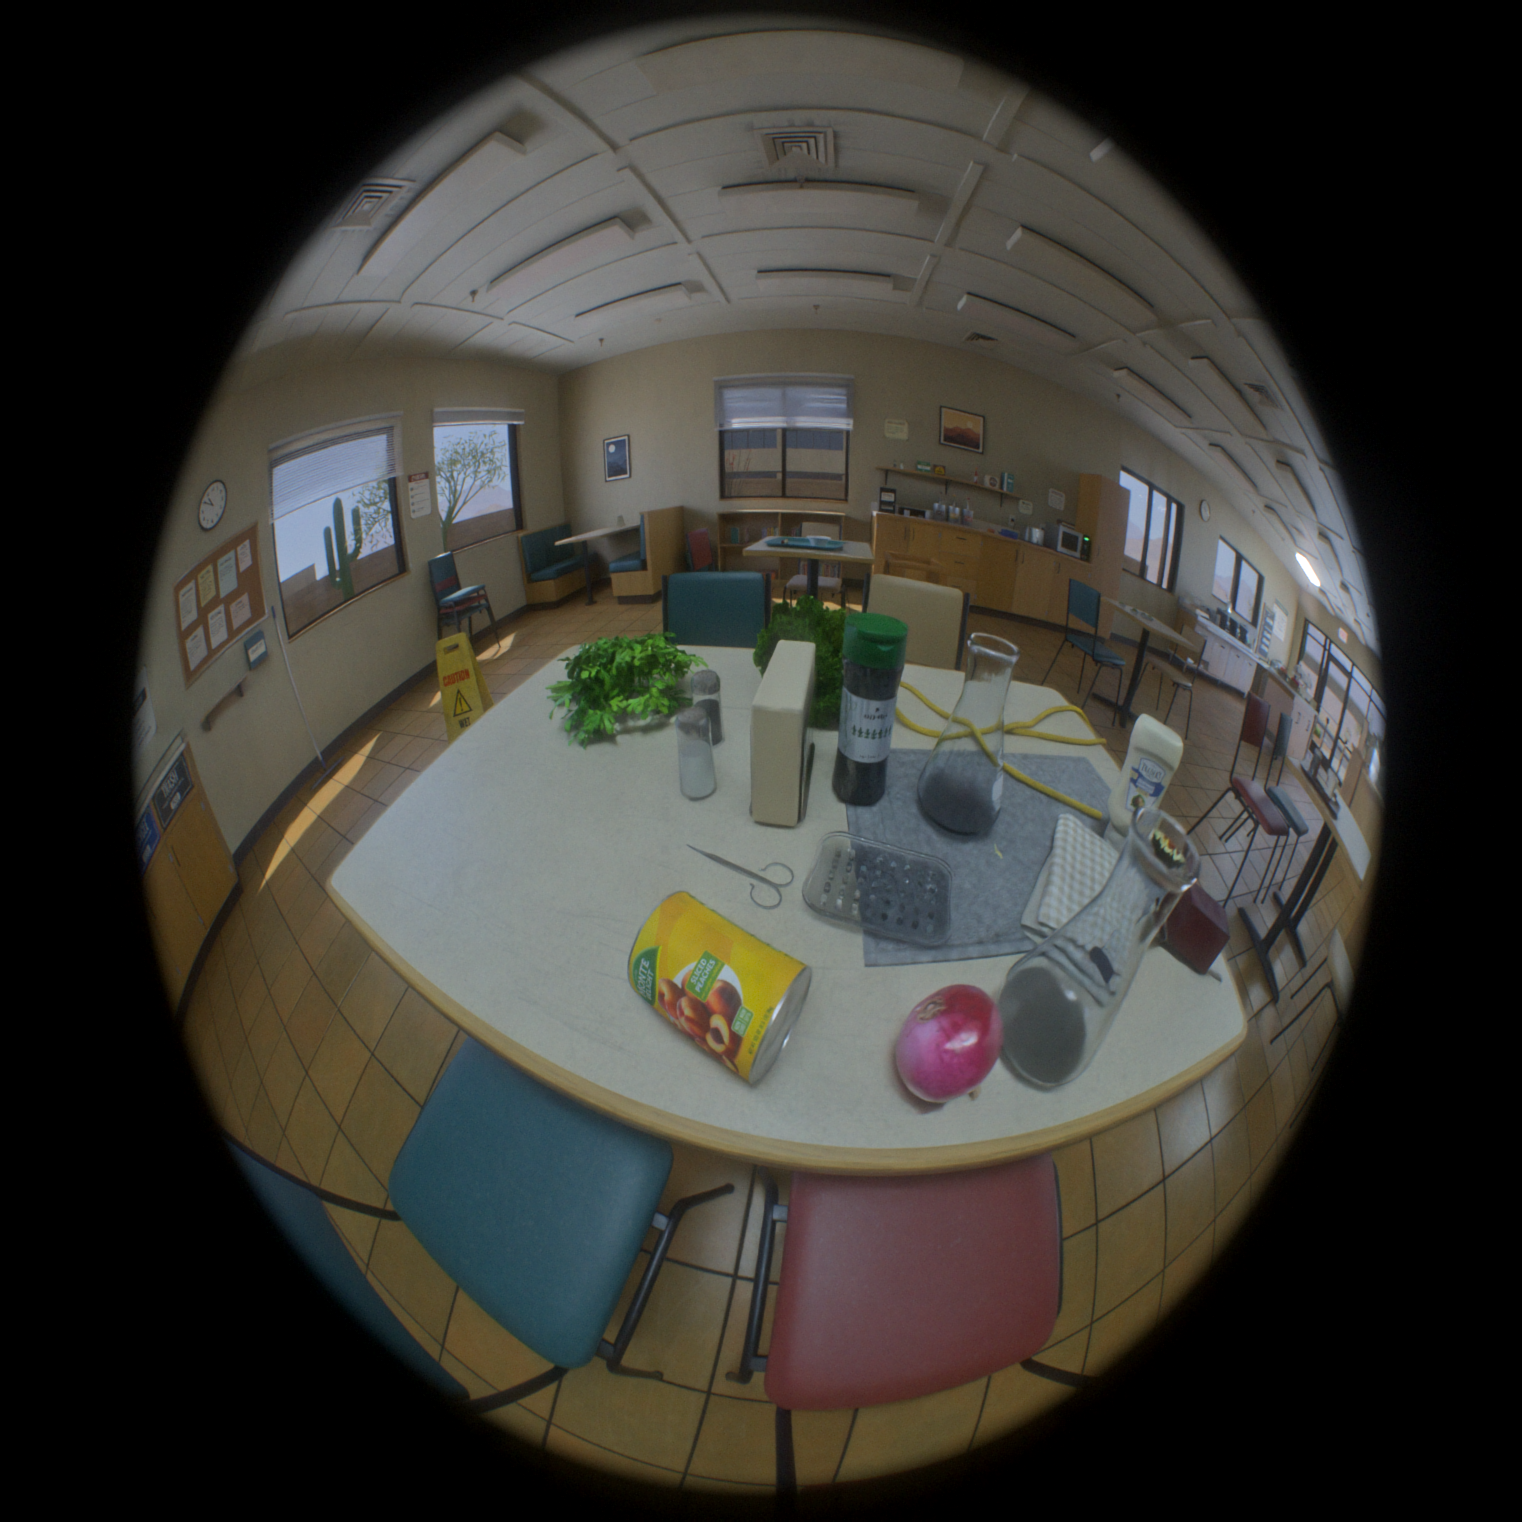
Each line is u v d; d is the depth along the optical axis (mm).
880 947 298
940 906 324
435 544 2854
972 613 4277
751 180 1011
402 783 1713
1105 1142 477
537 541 4366
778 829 416
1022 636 3718
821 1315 201
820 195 1070
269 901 812
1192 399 1165
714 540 4932
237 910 618
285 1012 498
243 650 871
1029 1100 181
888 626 361
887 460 4076
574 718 557
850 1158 179
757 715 360
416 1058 682
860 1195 329
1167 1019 177
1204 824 1293
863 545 2431
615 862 377
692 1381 206
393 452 1956
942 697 661
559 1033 237
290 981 609
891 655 353
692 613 1202
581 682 582
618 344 3468
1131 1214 256
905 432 3856
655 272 2034
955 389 3430
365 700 2294
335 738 1969
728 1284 425
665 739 555
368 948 903
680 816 432
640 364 3861
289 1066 360
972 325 2467
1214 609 3287
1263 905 706
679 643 1237
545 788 467
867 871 362
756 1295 243
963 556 3935
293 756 1504
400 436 1960
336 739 1980
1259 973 491
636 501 4805
